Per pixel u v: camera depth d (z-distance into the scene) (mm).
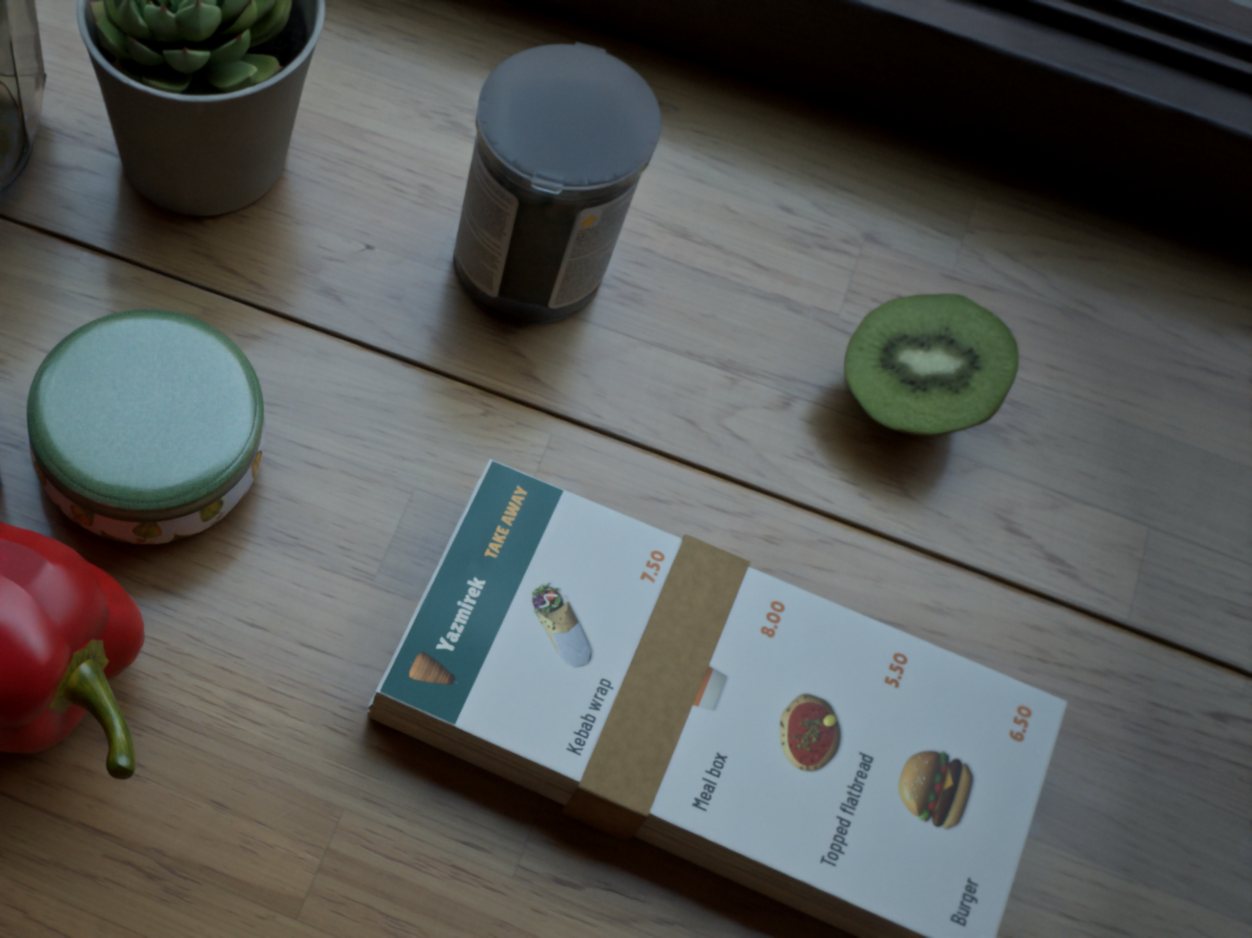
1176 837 543
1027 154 645
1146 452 601
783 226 642
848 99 660
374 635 574
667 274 633
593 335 622
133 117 592
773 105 666
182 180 620
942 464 600
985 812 519
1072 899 535
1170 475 598
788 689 536
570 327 624
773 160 655
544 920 534
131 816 549
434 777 554
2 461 602
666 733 529
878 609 577
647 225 642
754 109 665
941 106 643
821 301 628
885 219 643
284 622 576
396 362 618
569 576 552
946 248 638
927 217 644
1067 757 555
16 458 603
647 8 662
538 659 540
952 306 575
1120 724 559
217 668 570
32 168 655
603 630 544
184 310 628
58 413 565
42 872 542
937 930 504
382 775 554
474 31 682
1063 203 647
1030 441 603
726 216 644
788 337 622
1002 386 566
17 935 533
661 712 532
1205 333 622
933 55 623
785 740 529
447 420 608
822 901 518
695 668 538
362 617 577
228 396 567
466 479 598
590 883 539
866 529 590
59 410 566
